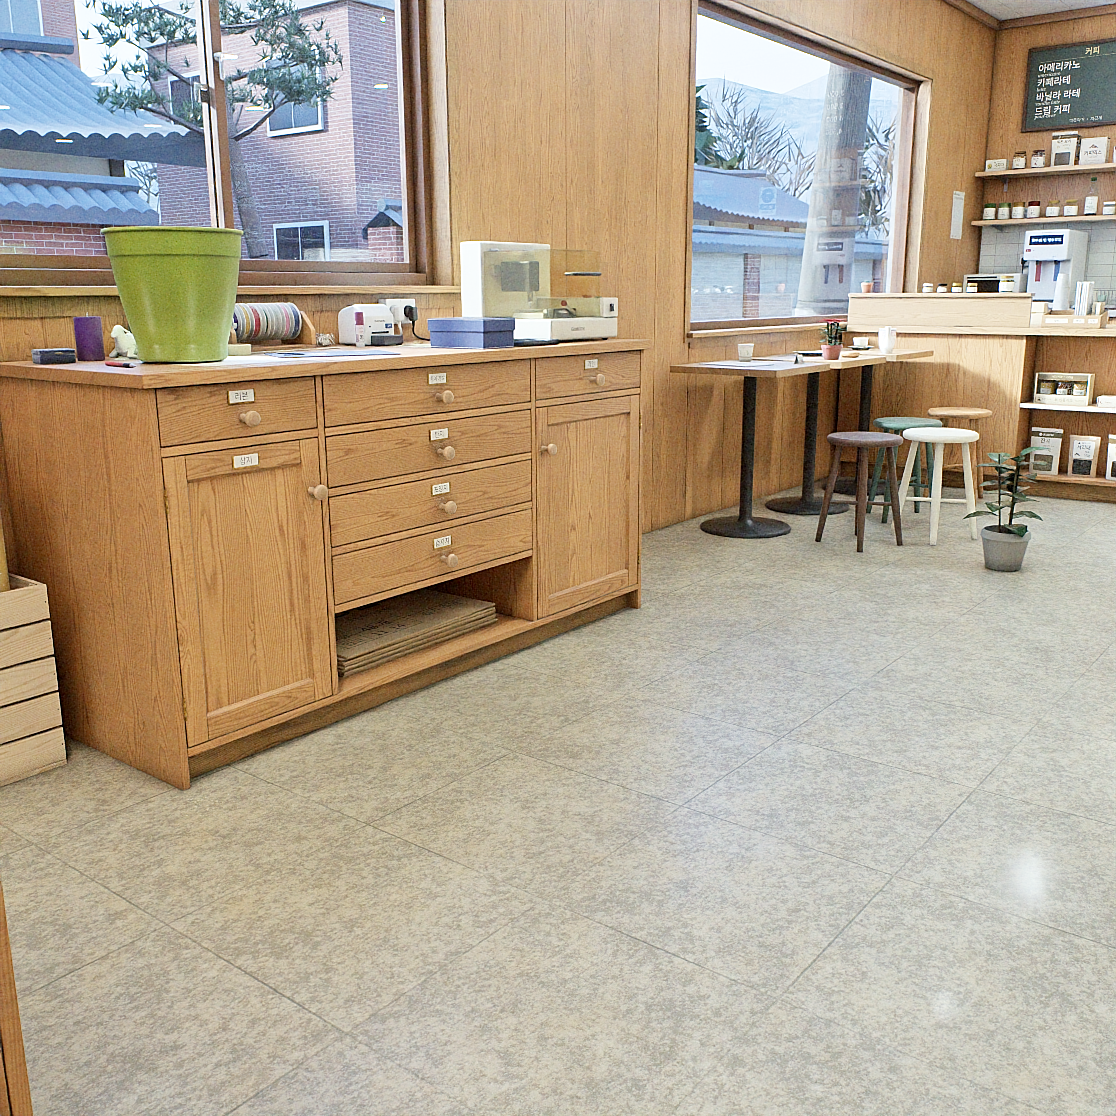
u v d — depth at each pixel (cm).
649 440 470.8
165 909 188.7
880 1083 146.3
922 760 246.3
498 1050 153.1
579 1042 154.6
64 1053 153.0
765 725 266.7
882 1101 143.0
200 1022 159.4
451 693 289.2
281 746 256.1
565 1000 163.8
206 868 202.0
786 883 195.7
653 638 333.8
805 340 573.6
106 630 241.2
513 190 381.4
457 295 366.1
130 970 171.7
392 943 178.4
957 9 672.3
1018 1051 152.2
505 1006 162.5
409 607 316.7
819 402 597.2
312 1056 152.1
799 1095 144.2
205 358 241.6
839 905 188.6
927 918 184.5
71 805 227.2
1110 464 539.1
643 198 442.5
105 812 224.1
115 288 268.3
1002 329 548.2
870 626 344.3
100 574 238.2
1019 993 164.8
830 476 451.7
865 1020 158.9
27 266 263.6
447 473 283.7
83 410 229.9
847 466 619.6
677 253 467.5
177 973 170.9
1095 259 717.0
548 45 385.1
